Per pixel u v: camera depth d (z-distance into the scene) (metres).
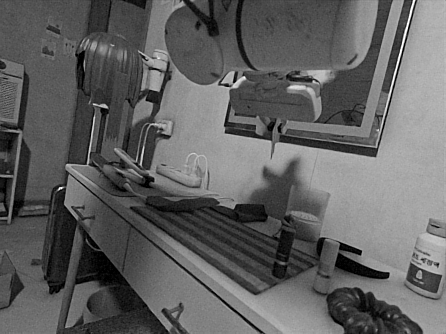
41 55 2.167
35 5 2.076
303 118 0.507
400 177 0.589
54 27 2.189
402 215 0.581
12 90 1.901
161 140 1.329
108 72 0.869
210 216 0.620
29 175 2.283
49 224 1.300
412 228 0.566
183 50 0.336
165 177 1.061
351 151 0.669
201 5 0.306
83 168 0.882
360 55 0.261
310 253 0.521
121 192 0.675
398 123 0.601
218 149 1.023
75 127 2.408
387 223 0.600
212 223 0.569
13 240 1.717
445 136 0.540
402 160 0.589
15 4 1.994
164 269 0.447
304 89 0.465
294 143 0.788
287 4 0.246
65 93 2.343
